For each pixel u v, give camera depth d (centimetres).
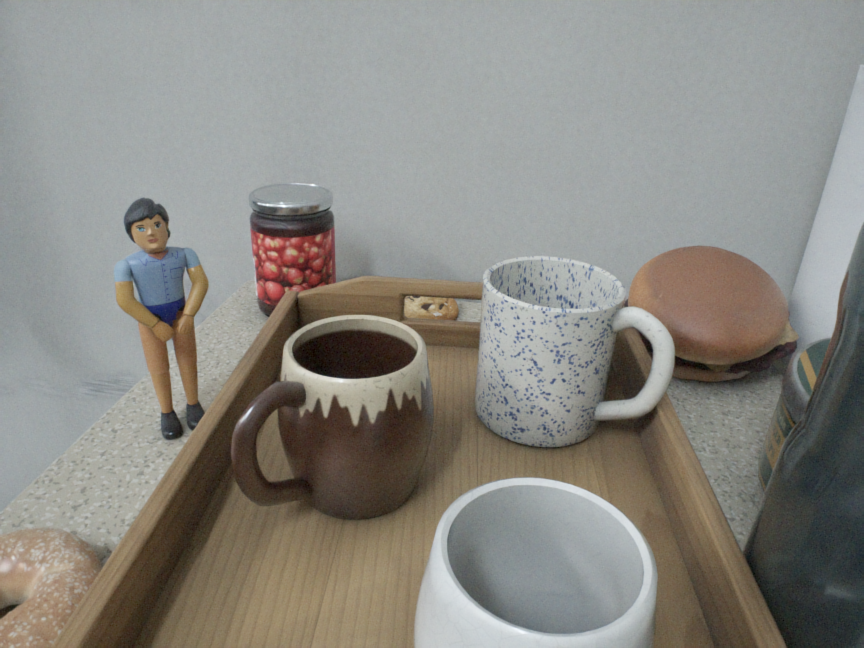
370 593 29.4
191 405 41.9
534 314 35.5
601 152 56.1
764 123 53.0
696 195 56.5
